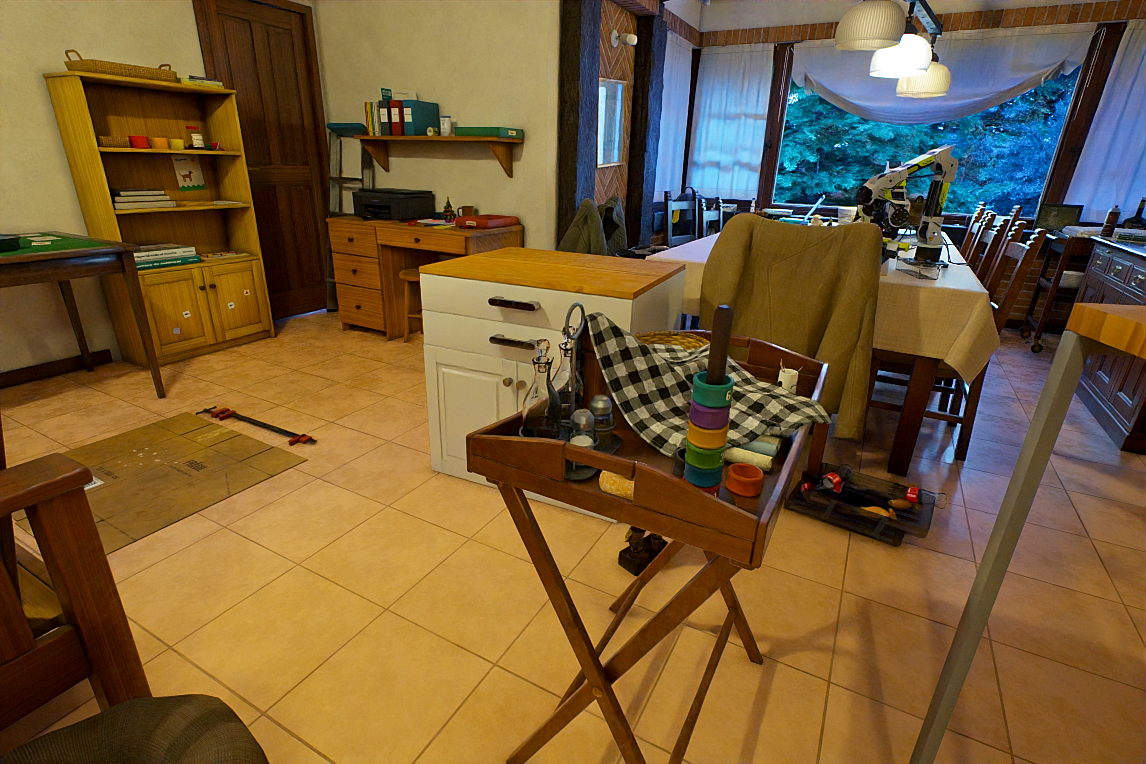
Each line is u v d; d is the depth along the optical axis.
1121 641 1.483
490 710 1.245
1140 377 2.535
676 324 2.176
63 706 1.225
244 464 2.188
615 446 0.883
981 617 0.848
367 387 2.962
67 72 2.594
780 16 4.614
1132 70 3.765
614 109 3.950
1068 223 4.074
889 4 2.310
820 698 1.297
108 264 2.460
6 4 2.568
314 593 1.561
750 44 4.779
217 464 2.182
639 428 0.906
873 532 1.835
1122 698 1.320
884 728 1.232
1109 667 1.403
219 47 3.395
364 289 3.652
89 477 0.992
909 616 1.545
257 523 1.849
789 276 1.987
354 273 3.621
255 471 2.142
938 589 1.648
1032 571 1.735
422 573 1.649
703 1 3.993
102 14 2.870
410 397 2.855
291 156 3.934
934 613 1.558
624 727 0.909
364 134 3.860
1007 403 3.010
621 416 1.007
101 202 2.812
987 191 8.674
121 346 3.184
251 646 1.388
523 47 3.226
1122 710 1.290
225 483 2.059
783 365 1.183
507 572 1.663
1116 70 3.800
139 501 1.938
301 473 2.146
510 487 0.861
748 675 1.350
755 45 4.771
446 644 1.411
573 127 3.378
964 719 1.258
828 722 1.241
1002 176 9.695
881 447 2.487
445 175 3.753
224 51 3.434
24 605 1.094
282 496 1.998
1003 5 3.969
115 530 1.787
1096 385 2.962
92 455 2.219
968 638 0.864
